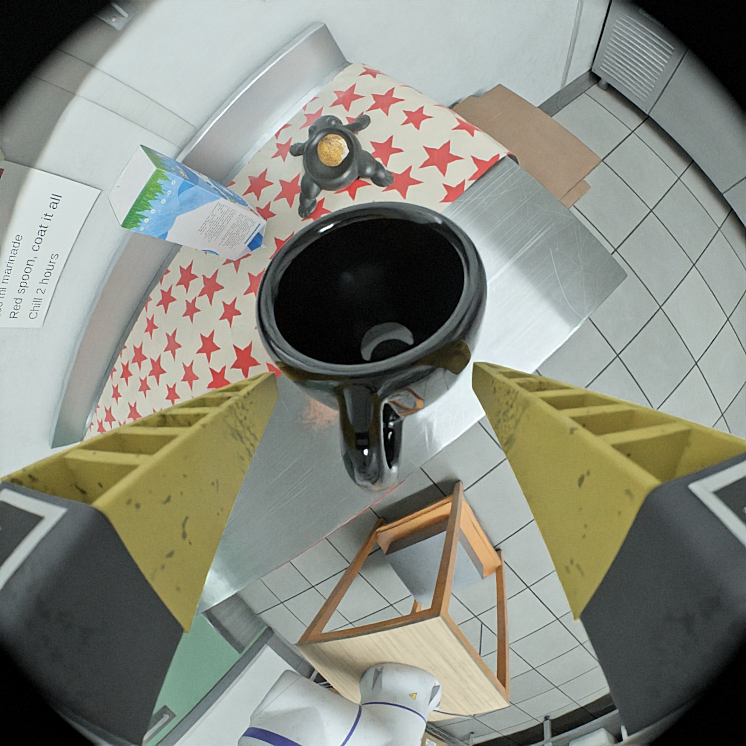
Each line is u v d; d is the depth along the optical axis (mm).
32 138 183
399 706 465
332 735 369
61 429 594
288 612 1632
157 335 546
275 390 99
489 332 388
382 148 402
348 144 395
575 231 344
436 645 550
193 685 1048
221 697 1086
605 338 1097
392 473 89
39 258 318
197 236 340
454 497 1147
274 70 350
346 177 396
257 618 1684
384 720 427
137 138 317
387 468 80
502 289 379
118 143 299
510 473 1243
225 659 1307
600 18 512
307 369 76
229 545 537
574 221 343
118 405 603
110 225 400
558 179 592
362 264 114
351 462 74
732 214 803
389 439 108
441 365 75
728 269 859
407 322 130
